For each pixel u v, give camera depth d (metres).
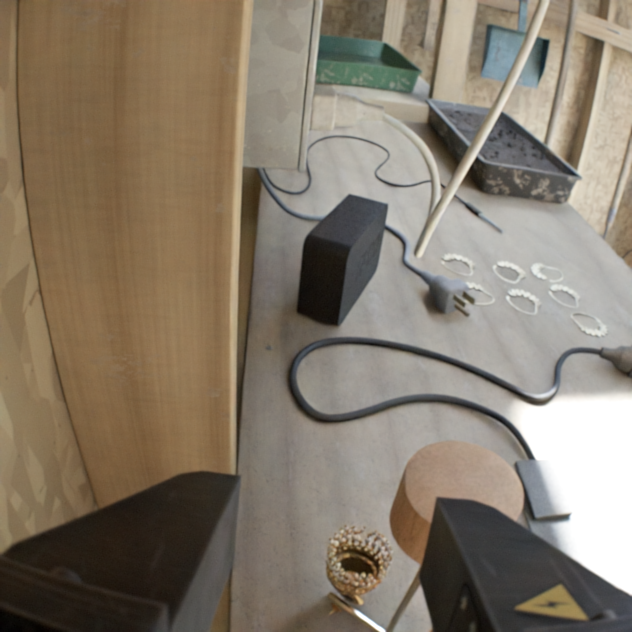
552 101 2.004
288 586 0.285
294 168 0.354
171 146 0.197
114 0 0.163
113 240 0.218
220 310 0.240
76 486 0.282
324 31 1.840
